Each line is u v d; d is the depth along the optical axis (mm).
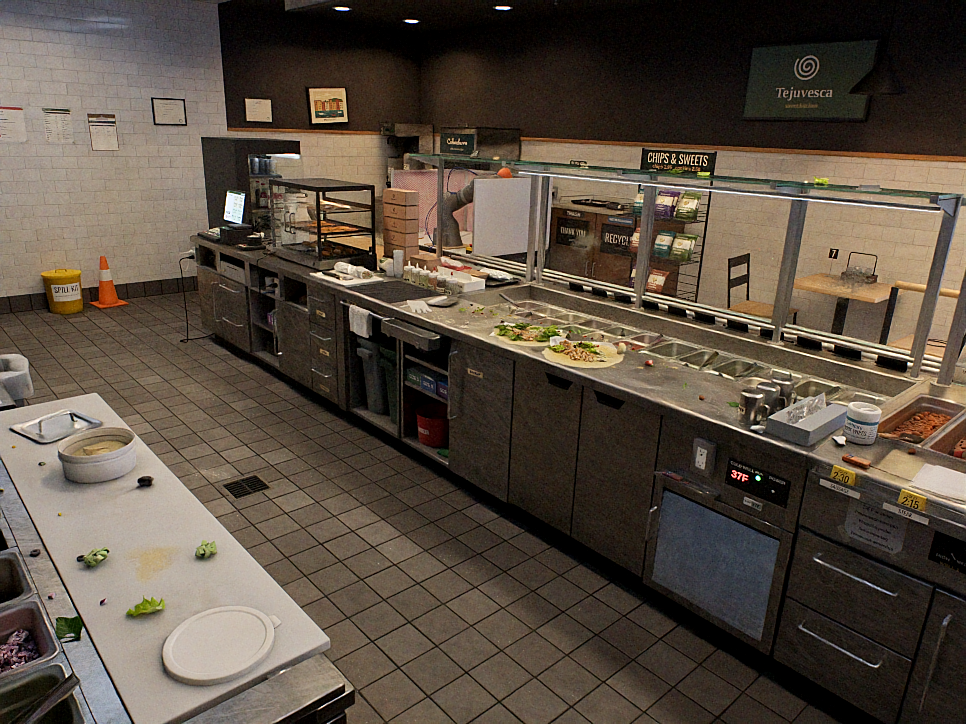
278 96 7286
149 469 1612
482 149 6955
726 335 3160
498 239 5679
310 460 3665
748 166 5555
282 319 4449
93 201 6395
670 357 3077
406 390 3606
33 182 6050
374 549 2914
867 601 1957
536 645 2402
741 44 5417
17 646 1111
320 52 7467
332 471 3556
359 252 4438
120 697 980
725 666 2336
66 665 1029
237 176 5492
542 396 2791
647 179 3319
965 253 4571
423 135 8199
